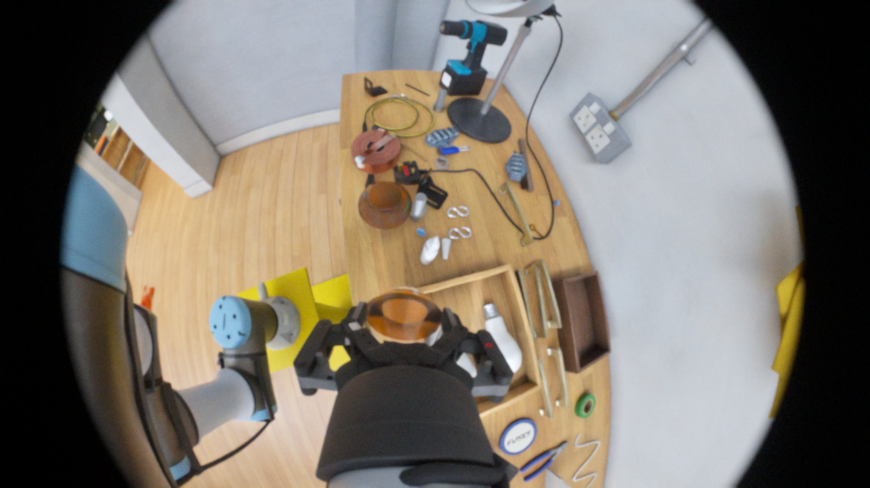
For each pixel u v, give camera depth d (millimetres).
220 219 1112
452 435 59
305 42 703
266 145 1304
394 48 954
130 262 733
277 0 329
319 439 963
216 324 239
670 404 227
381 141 400
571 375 401
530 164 511
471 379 120
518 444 339
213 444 711
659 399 261
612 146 305
